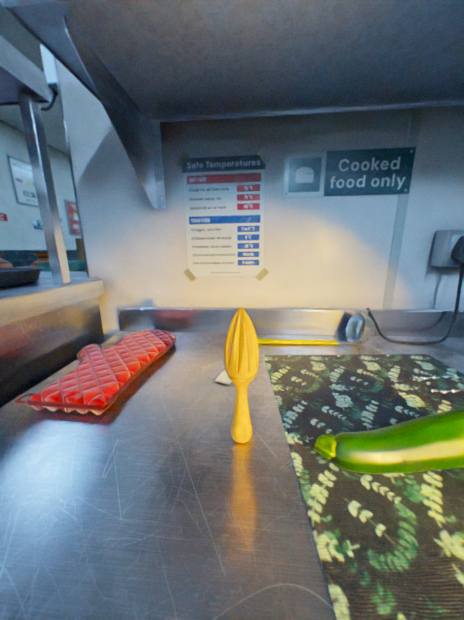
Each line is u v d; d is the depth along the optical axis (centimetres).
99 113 57.2
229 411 32.7
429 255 58.7
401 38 35.3
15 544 18.1
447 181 54.6
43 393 33.2
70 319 54.2
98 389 33.6
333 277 61.8
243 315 24.1
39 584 15.9
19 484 22.8
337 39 35.4
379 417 31.0
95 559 17.2
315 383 39.0
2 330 39.3
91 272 67.0
